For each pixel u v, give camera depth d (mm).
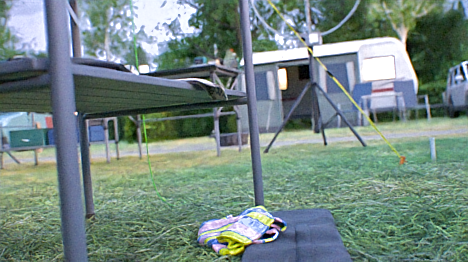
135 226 1101
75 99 835
